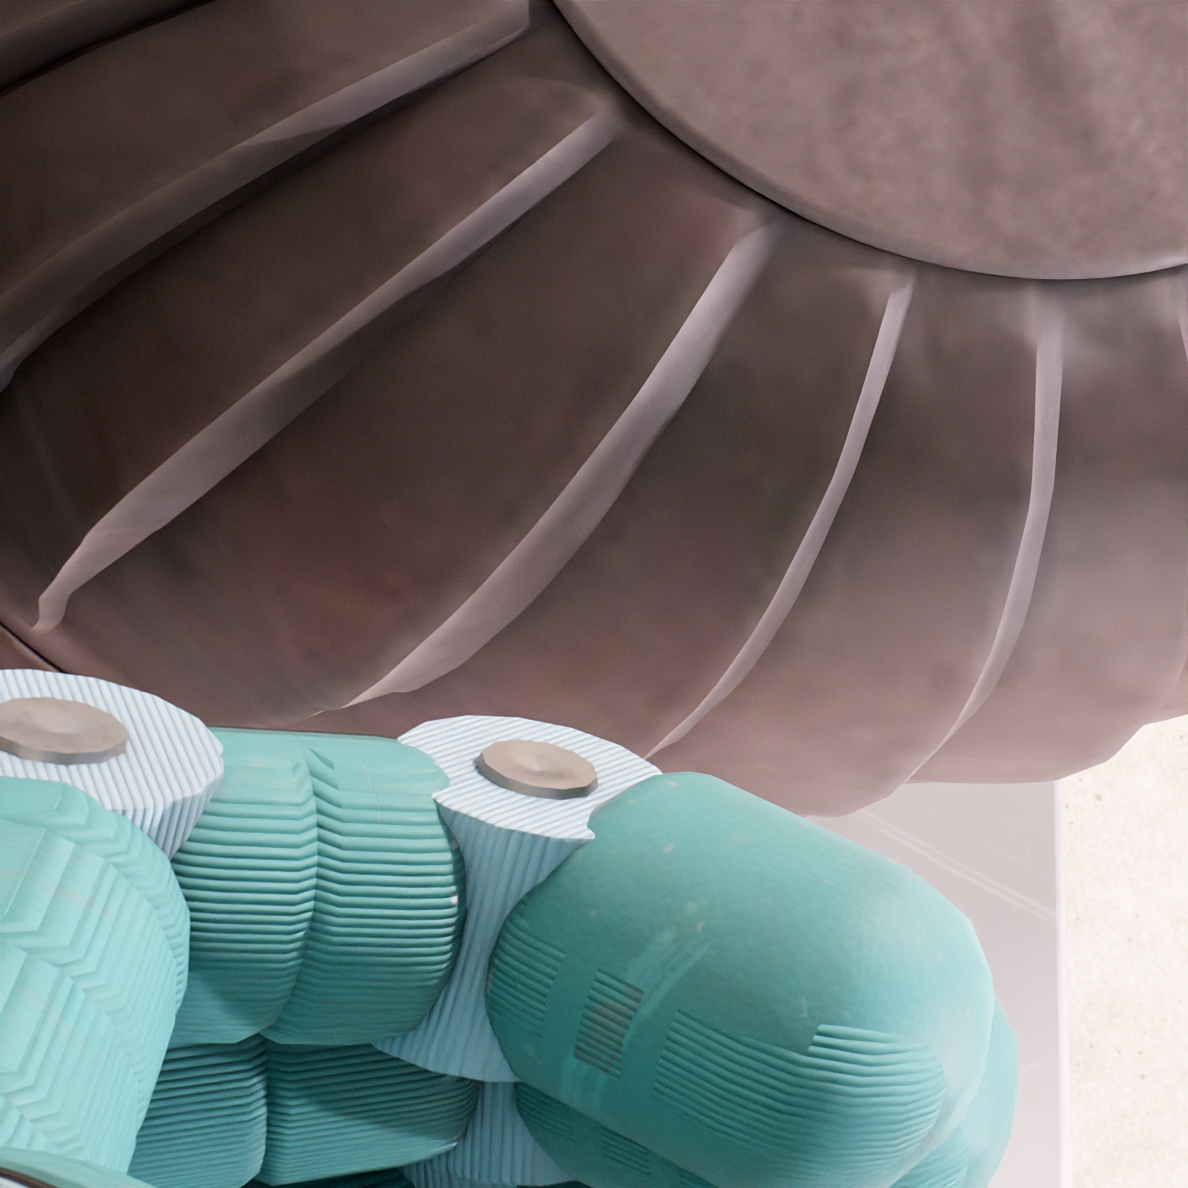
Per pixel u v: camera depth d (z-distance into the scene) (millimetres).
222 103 266
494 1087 150
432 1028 136
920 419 277
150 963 120
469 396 270
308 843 131
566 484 270
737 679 287
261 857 130
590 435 269
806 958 128
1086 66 286
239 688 328
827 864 133
